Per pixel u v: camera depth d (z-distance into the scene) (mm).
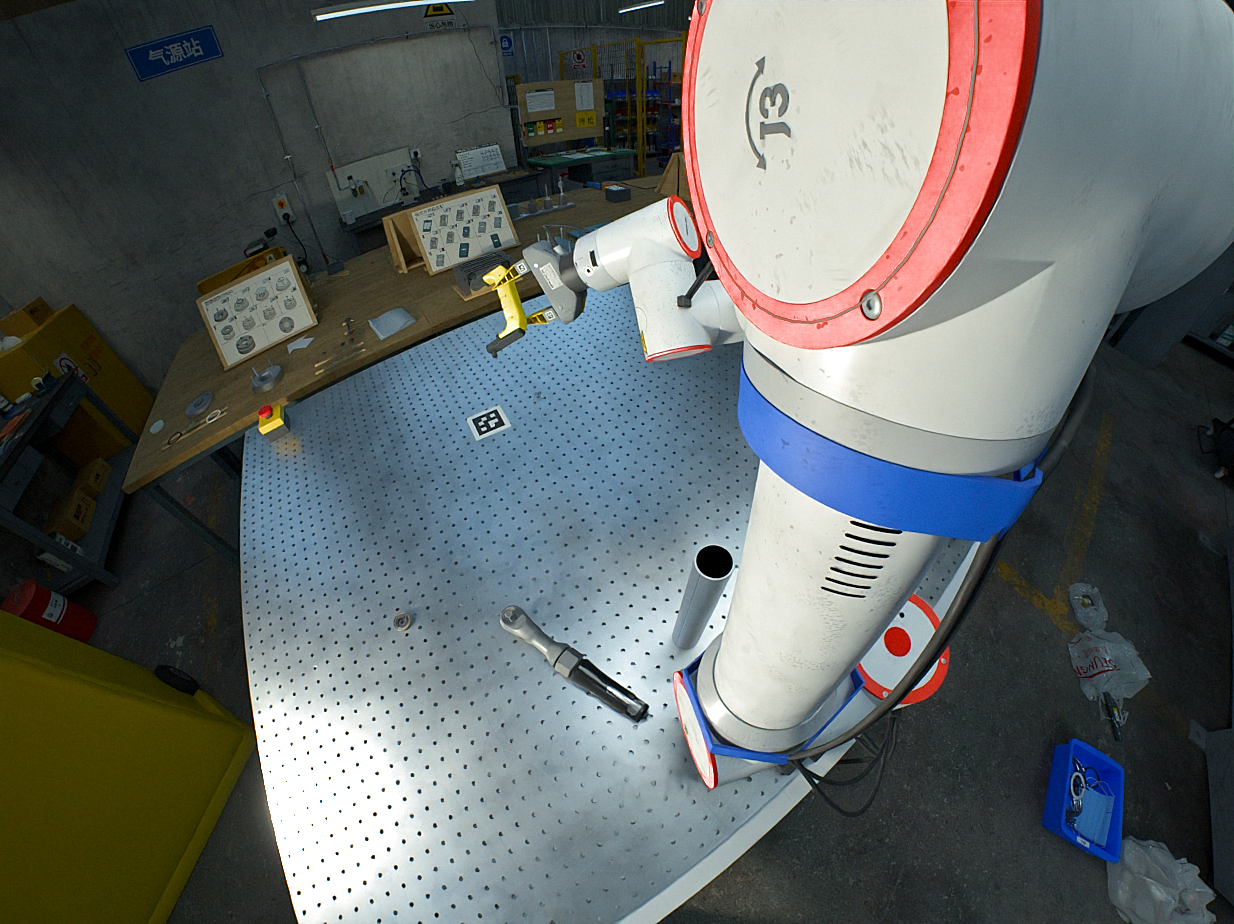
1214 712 783
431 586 634
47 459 1655
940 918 664
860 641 161
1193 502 1438
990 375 70
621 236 445
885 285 63
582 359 1028
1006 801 831
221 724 953
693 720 315
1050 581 1316
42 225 1510
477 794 424
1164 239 51
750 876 842
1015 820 786
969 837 791
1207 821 587
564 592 625
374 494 768
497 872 358
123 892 549
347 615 595
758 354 121
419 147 2958
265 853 833
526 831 394
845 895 763
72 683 557
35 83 1113
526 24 4934
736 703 249
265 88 1980
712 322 445
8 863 355
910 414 84
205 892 715
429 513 734
